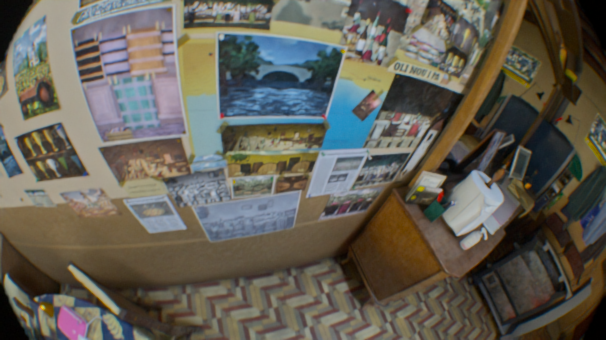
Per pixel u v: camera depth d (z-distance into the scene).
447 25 0.401
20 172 0.230
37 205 0.333
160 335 0.610
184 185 0.547
